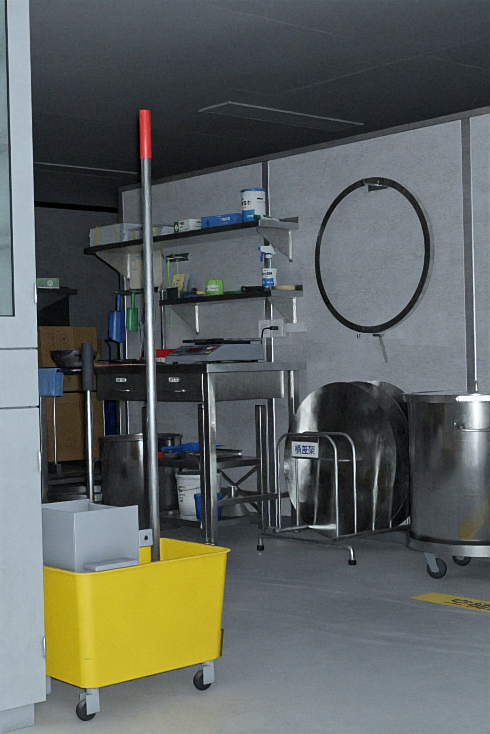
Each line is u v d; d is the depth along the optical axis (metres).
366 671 3.024
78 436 7.857
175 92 6.900
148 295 2.910
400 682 2.915
